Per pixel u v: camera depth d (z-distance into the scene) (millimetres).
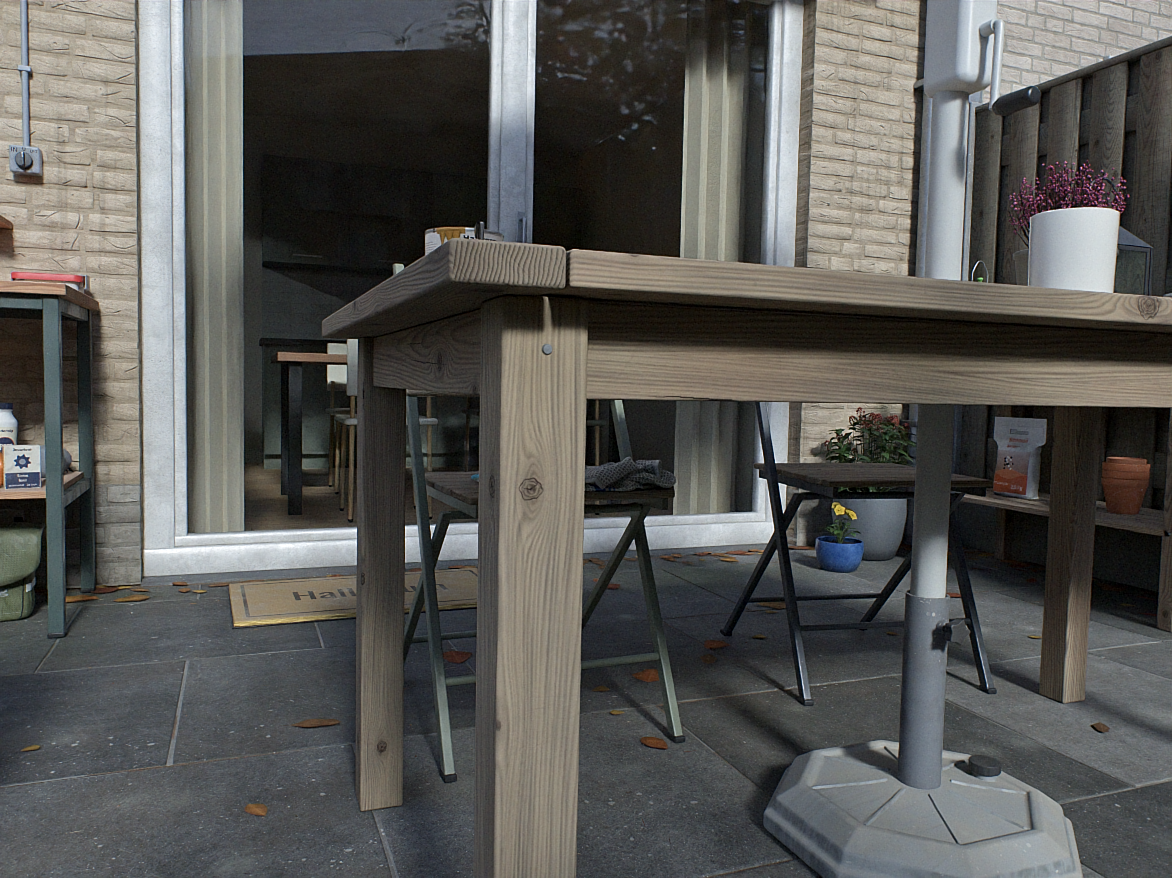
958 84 1198
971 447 3735
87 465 2618
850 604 2713
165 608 2487
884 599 2317
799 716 1779
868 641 2319
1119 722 1783
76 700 1778
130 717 1695
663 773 1505
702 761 1556
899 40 3671
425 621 2413
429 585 1556
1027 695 1930
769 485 2017
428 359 928
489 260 558
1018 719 1787
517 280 566
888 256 3724
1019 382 811
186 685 1877
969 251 3743
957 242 1233
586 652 2169
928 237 1250
